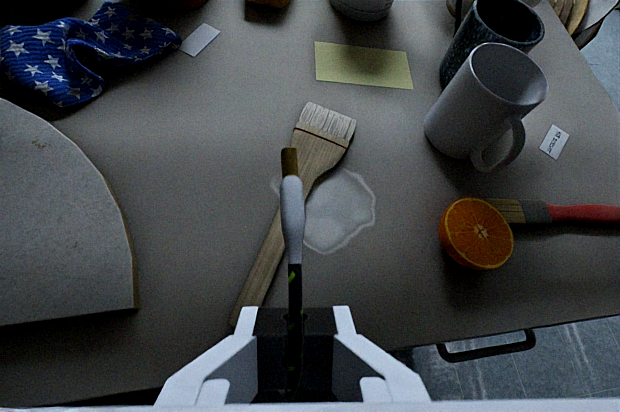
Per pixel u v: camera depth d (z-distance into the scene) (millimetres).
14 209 264
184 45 387
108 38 346
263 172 333
